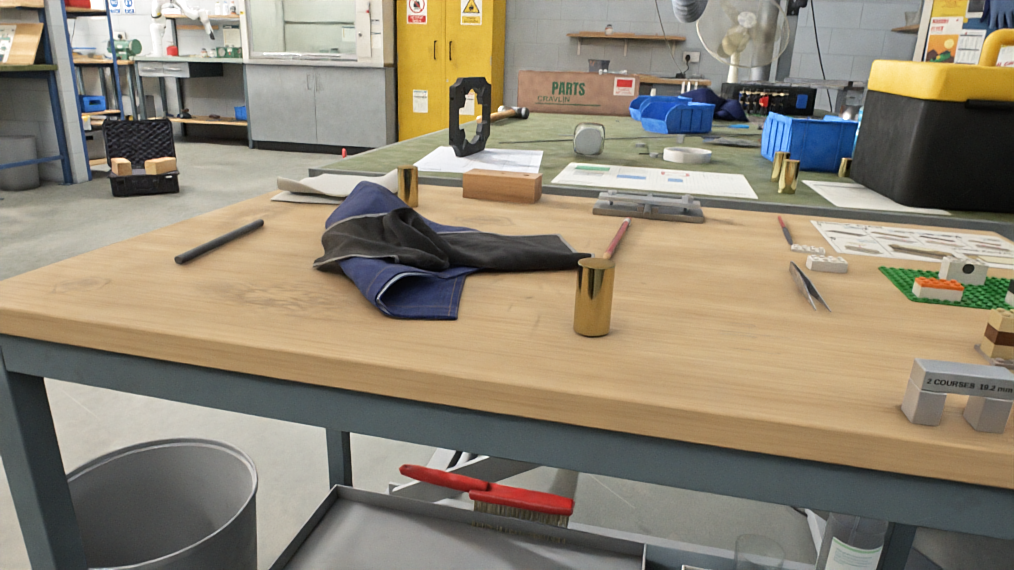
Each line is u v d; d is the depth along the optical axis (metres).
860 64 5.813
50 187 4.701
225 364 0.419
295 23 6.935
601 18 6.218
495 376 0.379
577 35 6.131
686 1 2.487
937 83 0.837
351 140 6.449
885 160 0.948
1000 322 0.409
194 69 6.778
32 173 4.626
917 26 5.003
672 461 0.370
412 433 0.407
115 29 7.494
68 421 1.769
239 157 6.251
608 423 0.366
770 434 0.345
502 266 0.556
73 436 1.701
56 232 3.565
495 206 0.812
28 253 3.189
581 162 1.185
